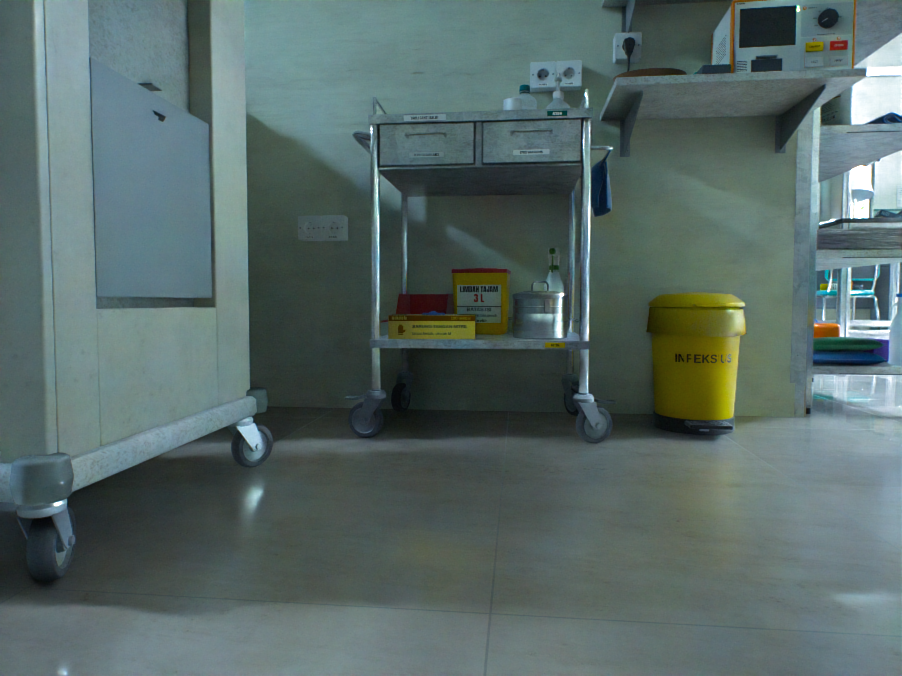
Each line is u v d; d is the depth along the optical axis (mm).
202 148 1177
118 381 926
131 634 700
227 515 1089
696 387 1743
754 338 2026
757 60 1708
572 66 2007
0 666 639
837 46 1676
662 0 1977
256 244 2193
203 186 1182
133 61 1036
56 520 799
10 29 765
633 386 2076
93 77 875
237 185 1313
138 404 975
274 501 1166
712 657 656
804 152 1979
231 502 1160
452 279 2124
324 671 631
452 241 2117
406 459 1476
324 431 1792
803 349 2009
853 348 2095
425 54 2096
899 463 1443
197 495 1201
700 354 1731
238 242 1319
